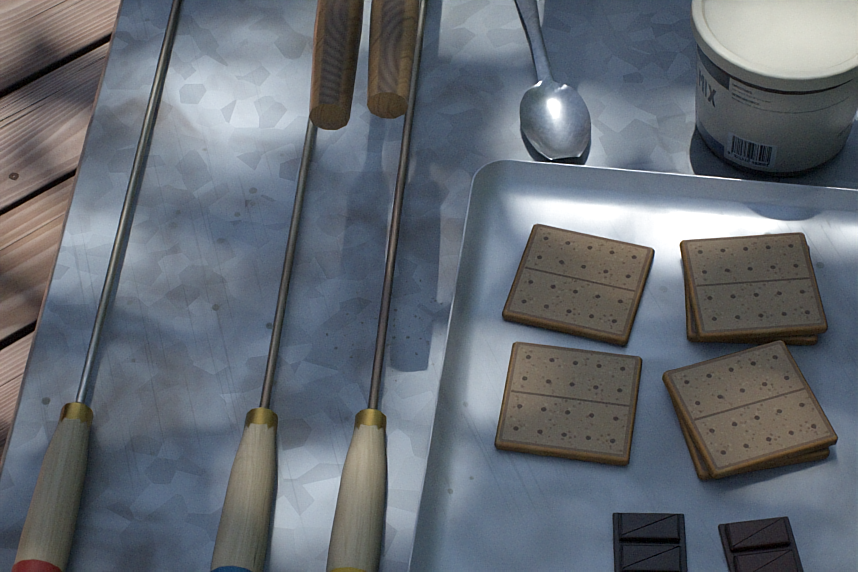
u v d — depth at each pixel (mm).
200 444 993
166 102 1141
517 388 999
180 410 1006
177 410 1006
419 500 944
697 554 945
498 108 1134
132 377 1019
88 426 987
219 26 1179
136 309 1047
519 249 1064
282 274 1049
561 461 979
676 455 980
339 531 937
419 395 1010
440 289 1053
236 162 1111
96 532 962
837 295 1041
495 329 1030
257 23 1181
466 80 1149
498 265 1057
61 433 977
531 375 1004
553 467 977
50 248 2240
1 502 973
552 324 1025
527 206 1082
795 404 983
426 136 1122
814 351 1018
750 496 964
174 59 1163
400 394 1010
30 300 2193
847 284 1045
